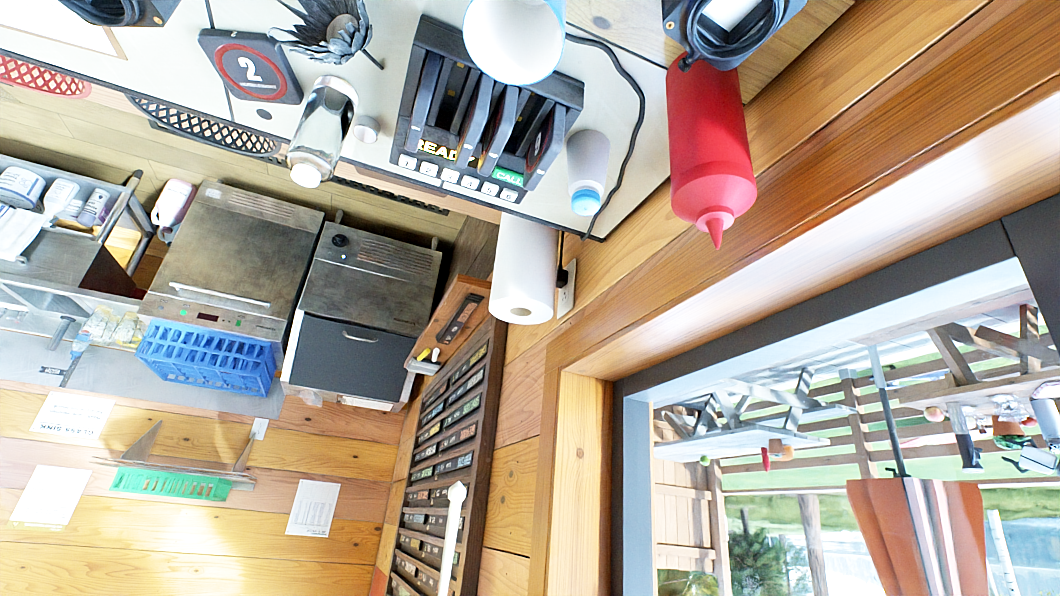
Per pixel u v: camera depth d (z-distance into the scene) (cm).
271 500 261.5
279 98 62.2
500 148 53.7
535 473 93.3
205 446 259.6
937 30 39.3
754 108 58.6
